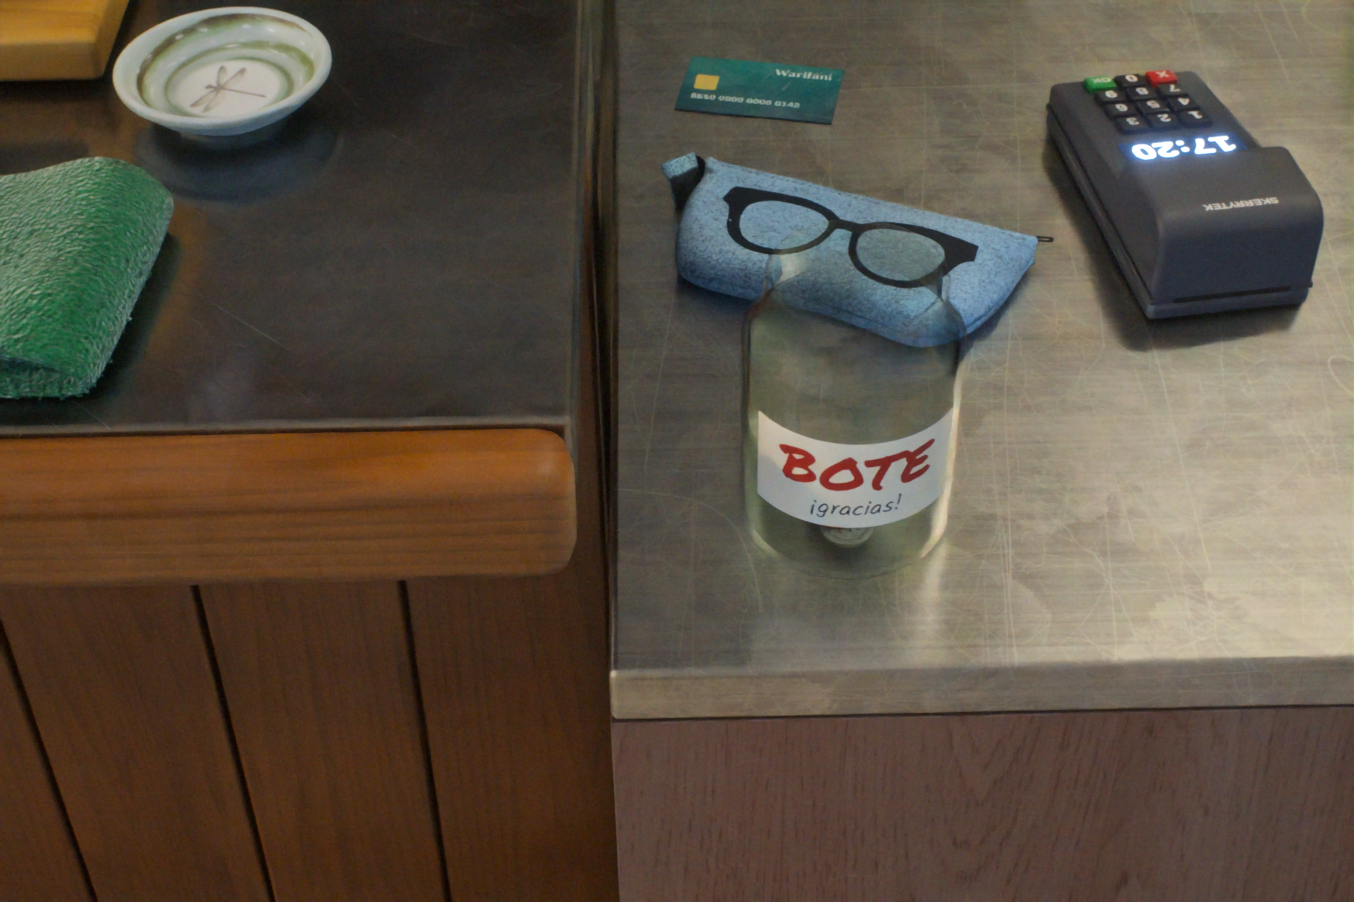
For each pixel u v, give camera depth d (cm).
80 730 128.9
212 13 95.1
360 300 83.0
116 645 123.6
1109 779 86.5
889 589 84.7
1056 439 91.3
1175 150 100.3
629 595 84.6
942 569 85.5
